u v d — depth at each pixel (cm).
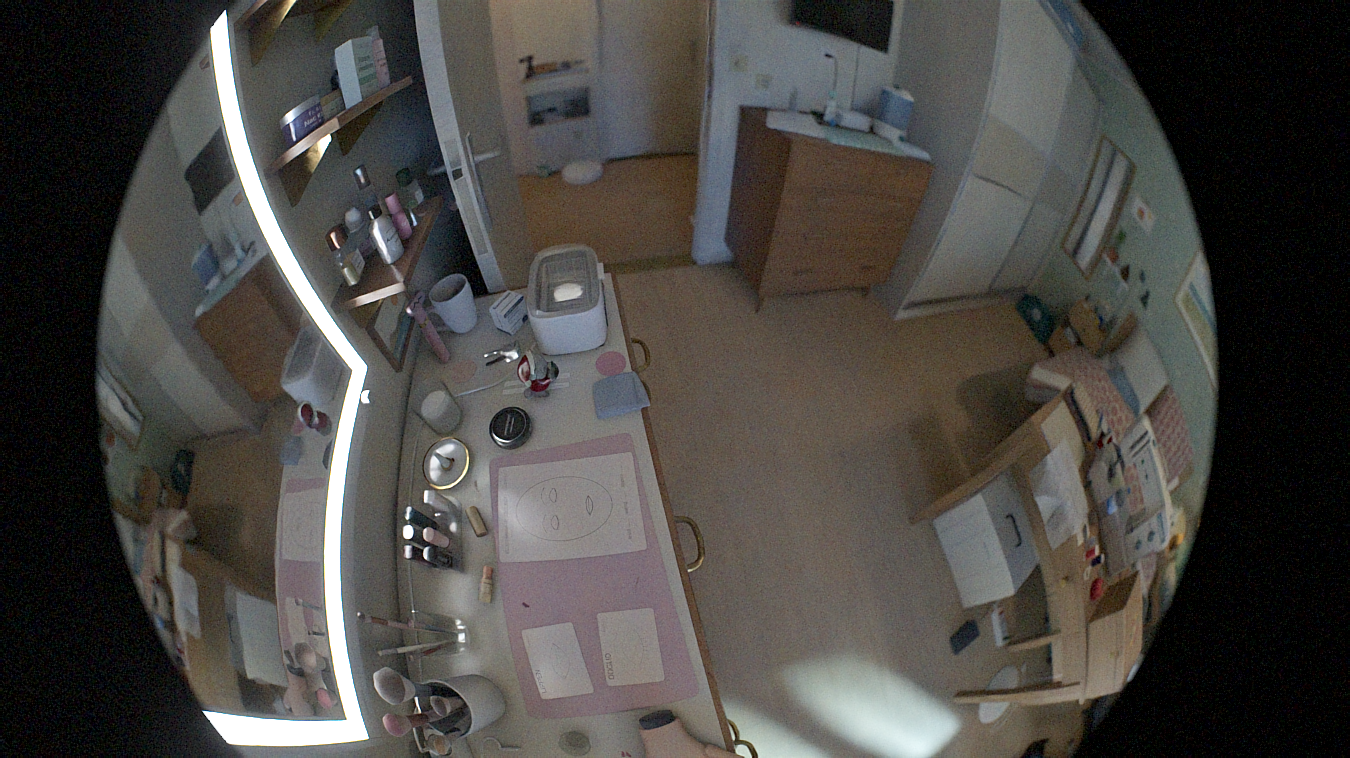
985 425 139.6
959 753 43.4
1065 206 121.9
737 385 155.0
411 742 23.3
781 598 105.2
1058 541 41.8
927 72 93.1
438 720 24.3
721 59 111.6
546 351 64.7
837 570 109.2
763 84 123.9
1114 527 28.2
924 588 99.8
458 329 68.1
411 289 68.9
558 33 185.5
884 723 69.0
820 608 101.7
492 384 62.4
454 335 70.0
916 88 105.5
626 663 37.7
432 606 40.1
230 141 9.7
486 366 65.3
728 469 133.4
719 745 30.2
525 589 43.2
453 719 26.9
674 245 212.3
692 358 163.2
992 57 52.6
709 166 153.9
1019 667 60.2
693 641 39.8
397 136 57.0
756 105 131.9
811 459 134.9
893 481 127.4
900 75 110.3
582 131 260.8
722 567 112.6
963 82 76.9
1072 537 38.3
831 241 144.8
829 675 86.4
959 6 47.7
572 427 58.3
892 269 166.4
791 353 165.3
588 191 255.7
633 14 187.3
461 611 40.4
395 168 58.6
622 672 37.0
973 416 143.1
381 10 30.6
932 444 135.8
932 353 166.8
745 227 160.8
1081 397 55.3
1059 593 37.9
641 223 226.9
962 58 68.6
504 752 27.6
